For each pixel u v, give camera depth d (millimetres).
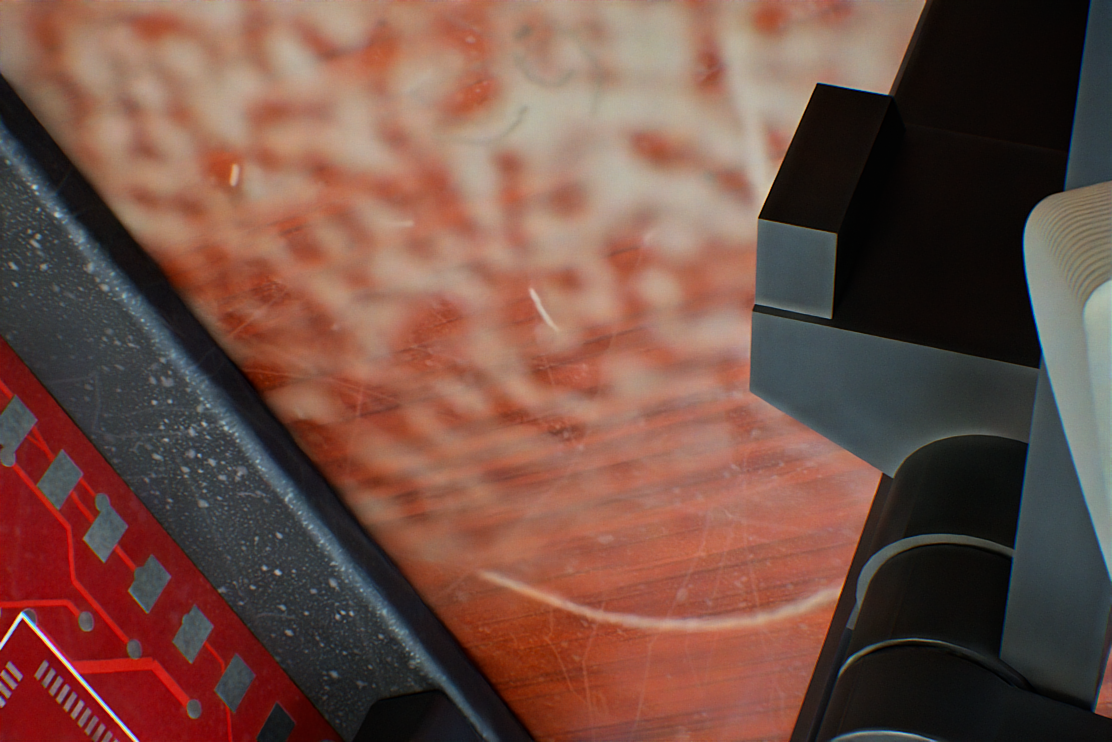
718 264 219
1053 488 100
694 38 204
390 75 217
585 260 224
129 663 252
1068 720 107
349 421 248
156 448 251
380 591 257
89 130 234
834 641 154
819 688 151
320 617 260
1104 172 89
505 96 214
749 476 234
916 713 106
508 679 267
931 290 117
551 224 222
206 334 245
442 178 223
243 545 257
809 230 112
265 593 261
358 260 233
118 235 238
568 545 249
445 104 217
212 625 262
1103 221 65
